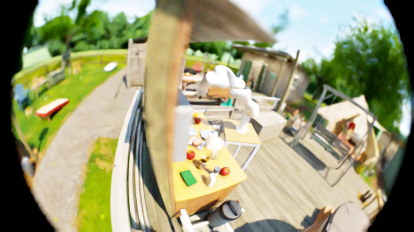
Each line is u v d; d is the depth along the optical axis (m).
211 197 0.695
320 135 1.982
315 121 4.212
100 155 1.127
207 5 0.189
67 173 0.492
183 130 0.392
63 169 0.473
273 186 1.411
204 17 0.263
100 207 0.502
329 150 1.707
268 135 2.472
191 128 1.105
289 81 2.652
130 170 0.657
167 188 0.390
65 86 2.119
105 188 0.761
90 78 3.470
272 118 2.567
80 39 16.817
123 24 30.901
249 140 1.130
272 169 1.770
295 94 7.184
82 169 0.740
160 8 0.137
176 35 0.181
